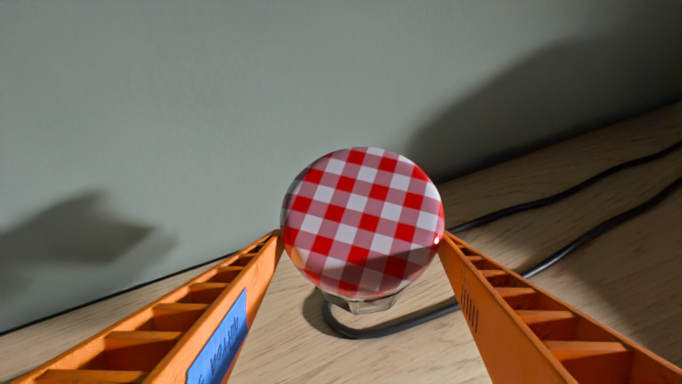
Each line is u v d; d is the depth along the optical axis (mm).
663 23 367
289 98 242
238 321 104
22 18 163
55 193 215
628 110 444
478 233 308
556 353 73
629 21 342
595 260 283
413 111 296
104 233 245
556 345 73
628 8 331
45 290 252
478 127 343
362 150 172
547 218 319
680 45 404
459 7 255
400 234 148
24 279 241
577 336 86
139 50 189
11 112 182
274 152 263
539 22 295
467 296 117
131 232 253
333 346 237
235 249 306
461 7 256
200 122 226
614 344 74
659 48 391
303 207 158
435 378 220
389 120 291
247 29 205
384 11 233
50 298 258
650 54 390
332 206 157
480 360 228
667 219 313
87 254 249
